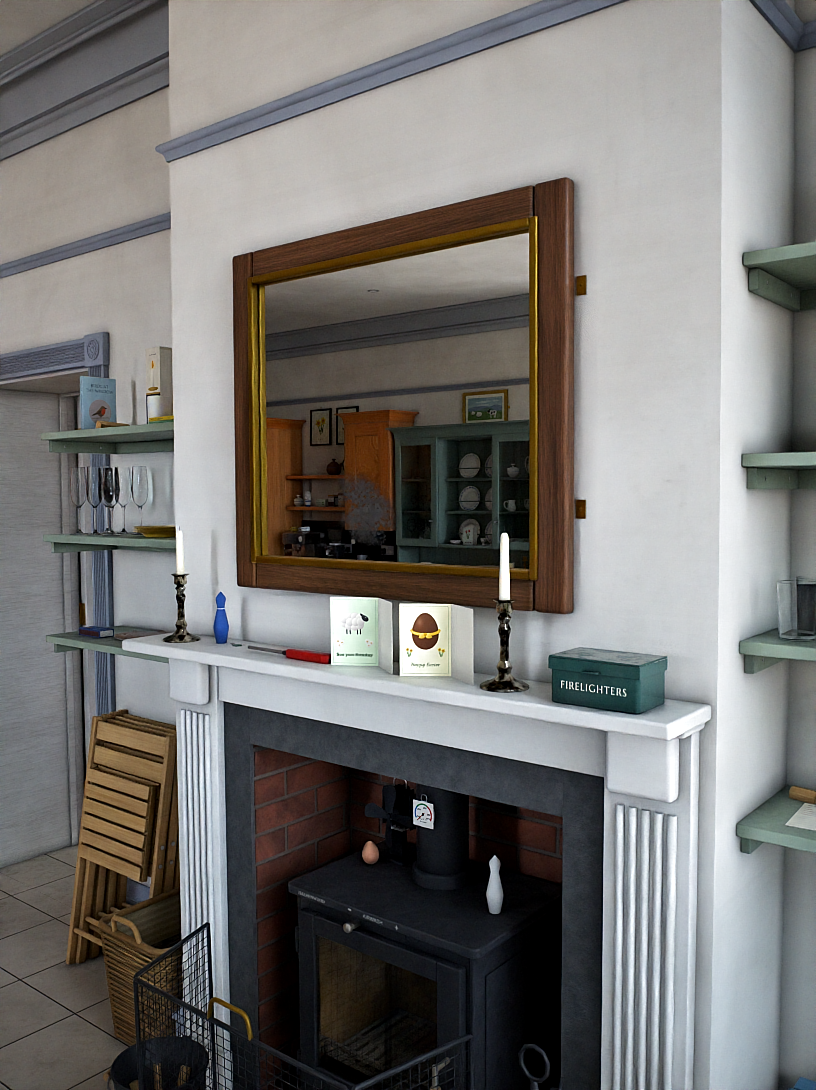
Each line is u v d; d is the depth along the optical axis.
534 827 2.336
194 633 2.557
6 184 3.823
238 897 2.475
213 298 2.450
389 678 1.924
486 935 2.011
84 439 3.162
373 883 2.286
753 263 1.688
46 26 3.150
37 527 4.249
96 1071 2.674
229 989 2.517
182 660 2.475
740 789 1.769
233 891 2.487
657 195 1.689
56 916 3.674
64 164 3.556
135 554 3.377
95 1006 3.021
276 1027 2.517
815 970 1.964
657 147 1.685
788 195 1.895
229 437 2.434
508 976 2.069
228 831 2.488
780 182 1.855
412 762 2.087
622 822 1.743
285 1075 2.548
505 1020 2.066
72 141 3.517
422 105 2.005
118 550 3.440
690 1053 1.702
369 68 2.056
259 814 2.451
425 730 2.039
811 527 1.933
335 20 2.148
